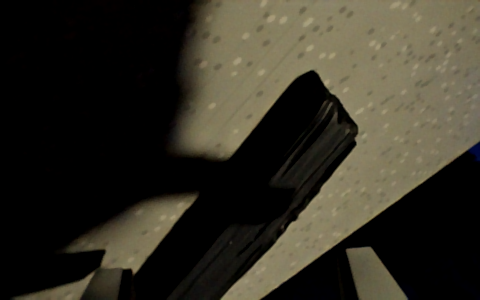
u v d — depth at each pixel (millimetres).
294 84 169
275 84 165
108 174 155
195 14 136
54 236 159
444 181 2513
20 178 141
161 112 150
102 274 170
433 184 2521
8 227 149
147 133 152
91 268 176
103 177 154
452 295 2885
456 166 2516
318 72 171
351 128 175
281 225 189
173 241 189
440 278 2629
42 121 134
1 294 164
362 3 161
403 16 174
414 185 249
